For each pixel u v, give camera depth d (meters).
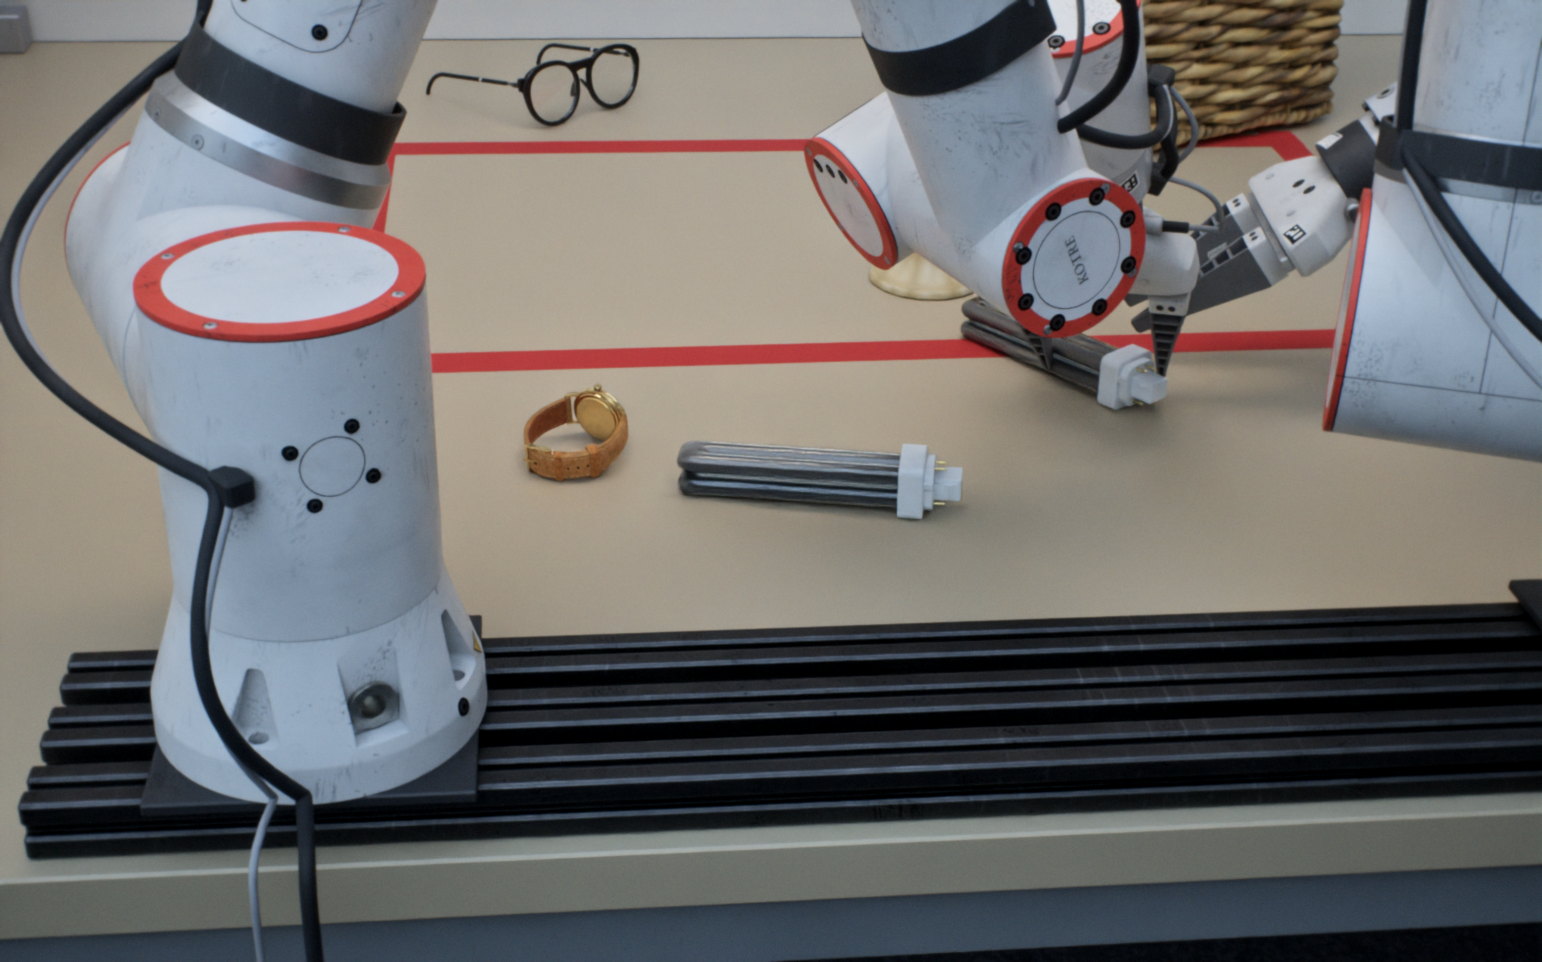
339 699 0.835
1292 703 0.948
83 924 0.869
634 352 1.328
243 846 0.872
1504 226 0.865
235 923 0.878
